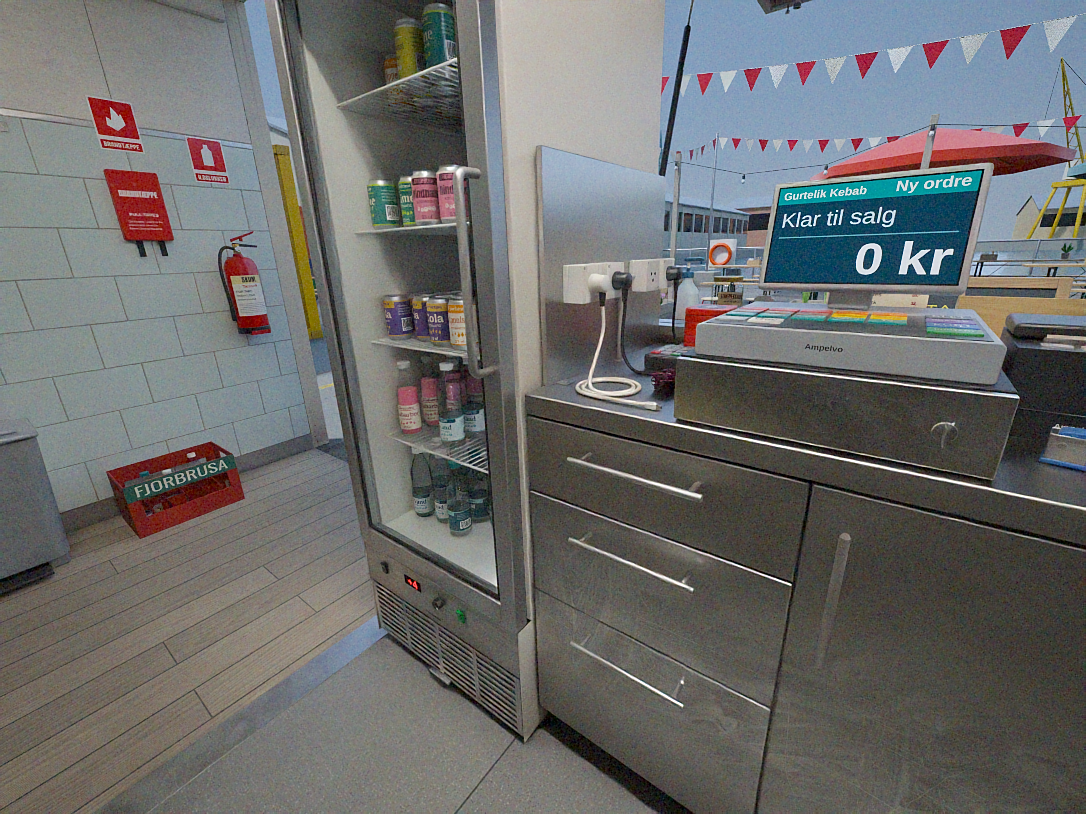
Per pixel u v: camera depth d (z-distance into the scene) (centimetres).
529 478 93.1
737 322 65.7
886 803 64.3
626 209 101.6
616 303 105.1
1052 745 50.9
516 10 69.8
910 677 58.0
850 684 62.9
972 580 51.3
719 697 76.9
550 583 95.4
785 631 68.1
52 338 193.0
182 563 183.6
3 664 139.3
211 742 114.7
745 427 63.4
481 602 104.1
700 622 75.2
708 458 67.0
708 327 65.8
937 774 59.1
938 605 54.0
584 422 78.4
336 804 101.1
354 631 147.4
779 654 68.2
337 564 180.2
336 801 101.7
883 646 58.9
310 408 285.8
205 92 219.5
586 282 85.5
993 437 47.9
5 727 120.2
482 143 69.9
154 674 134.4
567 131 84.3
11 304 182.6
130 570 180.3
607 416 75.2
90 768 109.8
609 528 81.6
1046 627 48.5
